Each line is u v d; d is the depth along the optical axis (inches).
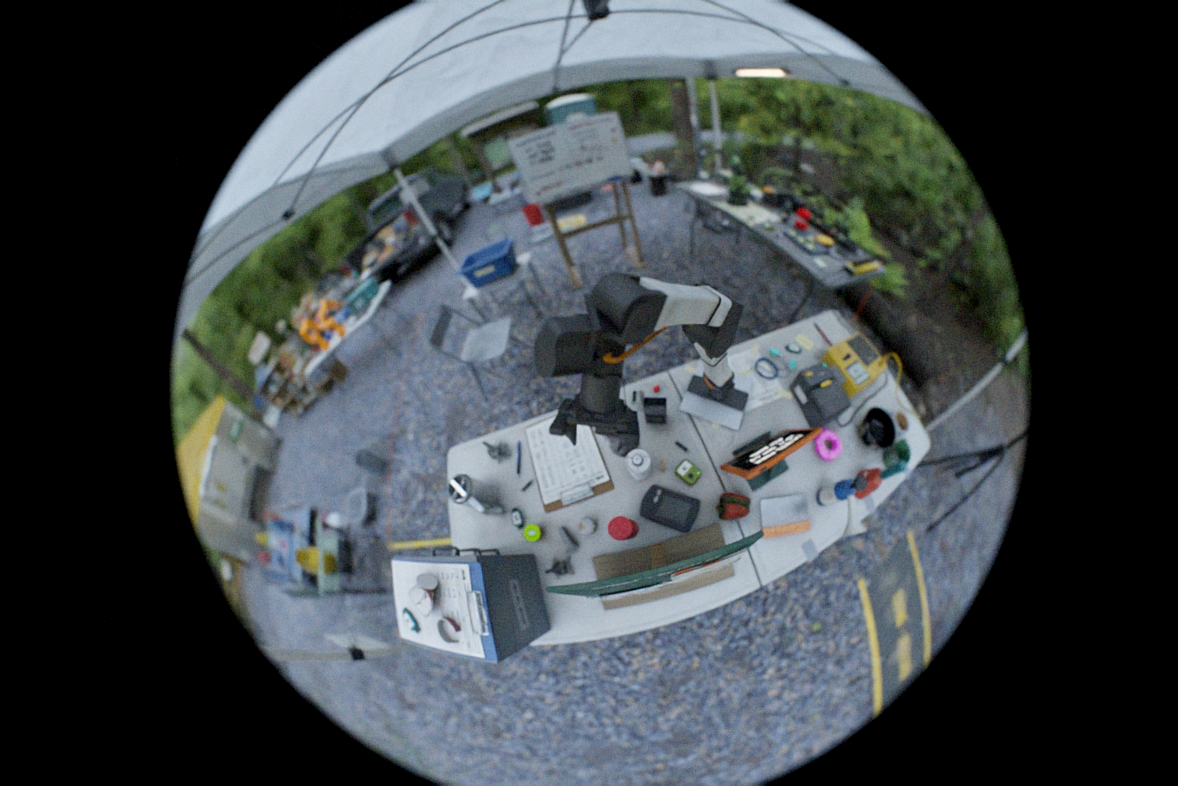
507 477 32.65
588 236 123.53
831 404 23.37
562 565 24.14
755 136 100.79
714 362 21.57
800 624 29.37
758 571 20.23
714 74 40.84
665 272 93.31
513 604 18.25
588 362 12.42
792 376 30.62
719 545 22.55
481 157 180.25
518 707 29.03
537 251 127.07
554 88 44.60
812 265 41.08
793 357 32.00
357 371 119.47
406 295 153.66
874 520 34.51
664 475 28.59
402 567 17.12
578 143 60.20
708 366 23.16
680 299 13.07
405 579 16.41
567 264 92.68
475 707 28.16
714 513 24.95
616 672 33.67
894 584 23.16
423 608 13.81
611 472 30.21
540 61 34.58
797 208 51.86
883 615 20.14
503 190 269.72
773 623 32.13
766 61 23.50
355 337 151.83
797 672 22.42
